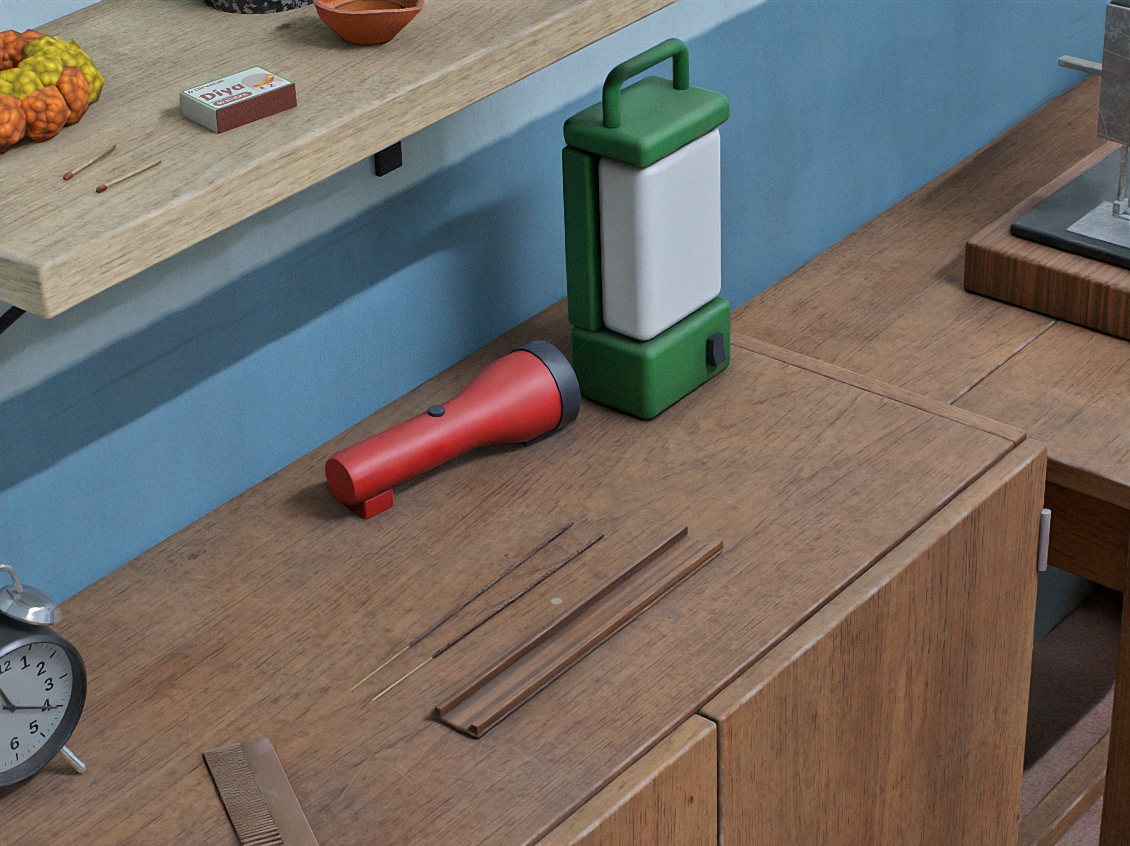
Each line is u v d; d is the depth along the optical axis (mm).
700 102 1737
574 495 1718
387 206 1784
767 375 1852
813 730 1603
